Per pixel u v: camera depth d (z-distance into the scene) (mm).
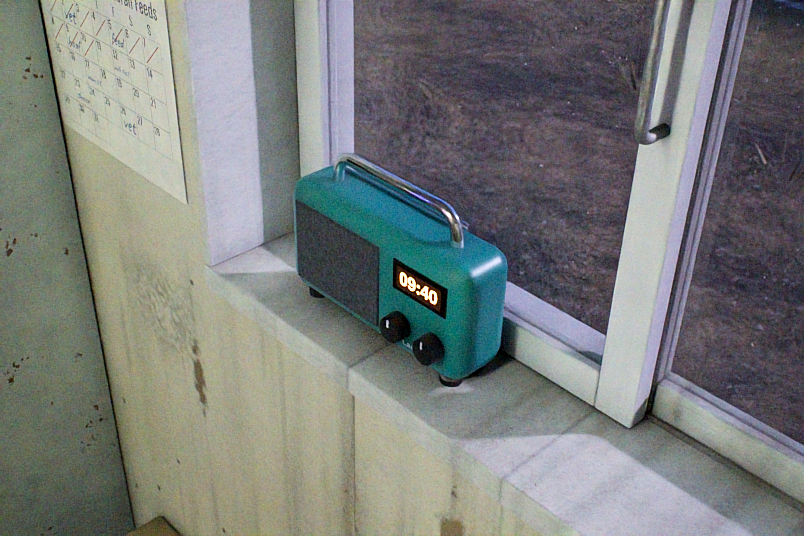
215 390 1184
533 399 901
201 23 928
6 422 1347
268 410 1098
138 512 1577
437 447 869
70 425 1428
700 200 771
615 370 852
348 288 948
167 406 1316
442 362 885
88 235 1296
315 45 990
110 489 1538
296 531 1163
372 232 895
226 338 1108
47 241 1274
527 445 850
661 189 746
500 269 858
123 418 1462
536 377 927
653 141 709
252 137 1031
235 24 956
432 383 915
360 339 968
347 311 1006
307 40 997
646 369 836
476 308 853
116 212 1203
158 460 1419
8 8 1113
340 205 924
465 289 837
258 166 1053
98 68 1088
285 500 1154
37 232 1258
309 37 993
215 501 1317
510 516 836
